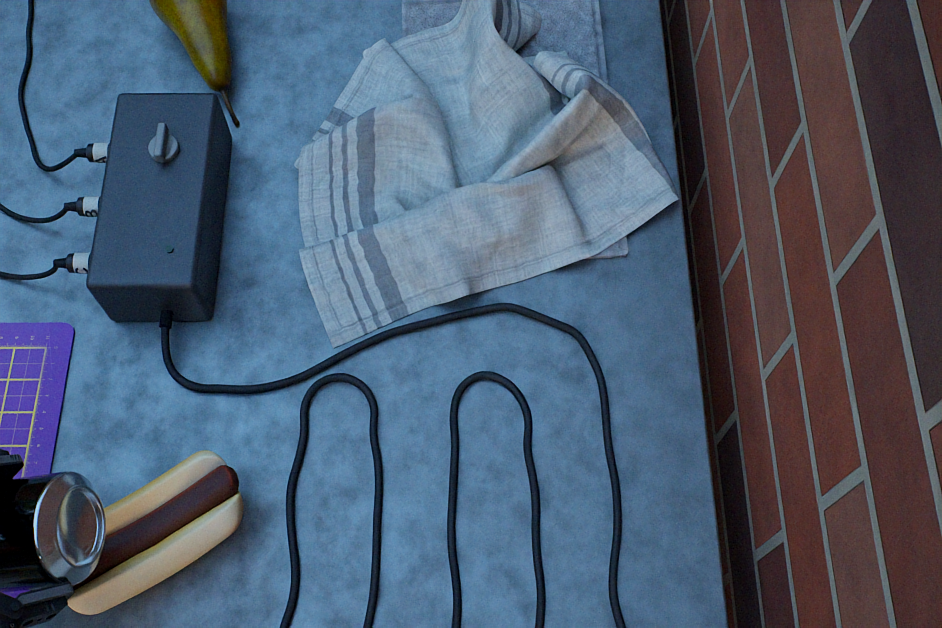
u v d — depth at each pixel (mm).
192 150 764
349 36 889
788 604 673
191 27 828
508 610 684
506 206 775
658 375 756
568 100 854
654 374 756
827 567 602
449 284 762
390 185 822
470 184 814
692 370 757
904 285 497
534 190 780
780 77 687
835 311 588
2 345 761
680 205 818
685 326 773
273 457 728
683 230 808
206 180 756
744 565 777
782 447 685
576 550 701
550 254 791
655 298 782
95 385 751
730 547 817
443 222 765
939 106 461
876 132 530
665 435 736
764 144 723
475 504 714
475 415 742
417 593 688
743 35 776
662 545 702
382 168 822
